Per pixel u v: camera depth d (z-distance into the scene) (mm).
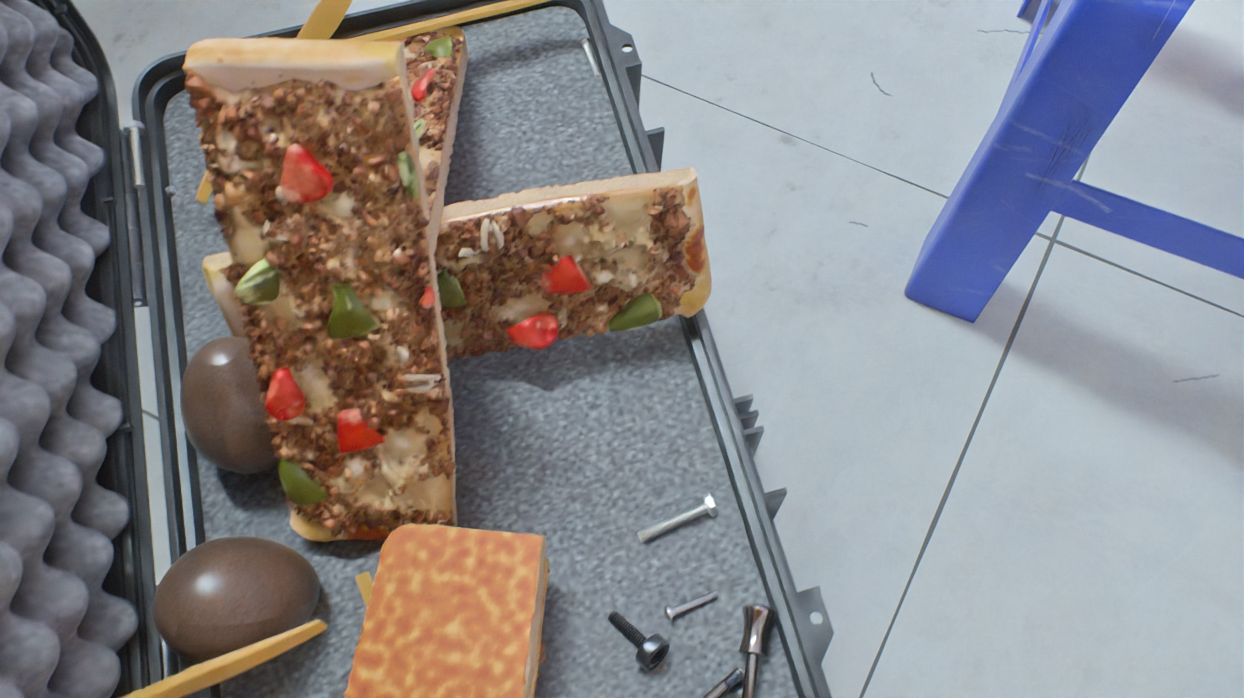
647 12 849
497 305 548
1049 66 530
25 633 410
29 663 406
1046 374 711
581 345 589
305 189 426
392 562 507
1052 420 698
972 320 725
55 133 588
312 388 485
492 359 588
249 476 565
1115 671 633
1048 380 709
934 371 715
